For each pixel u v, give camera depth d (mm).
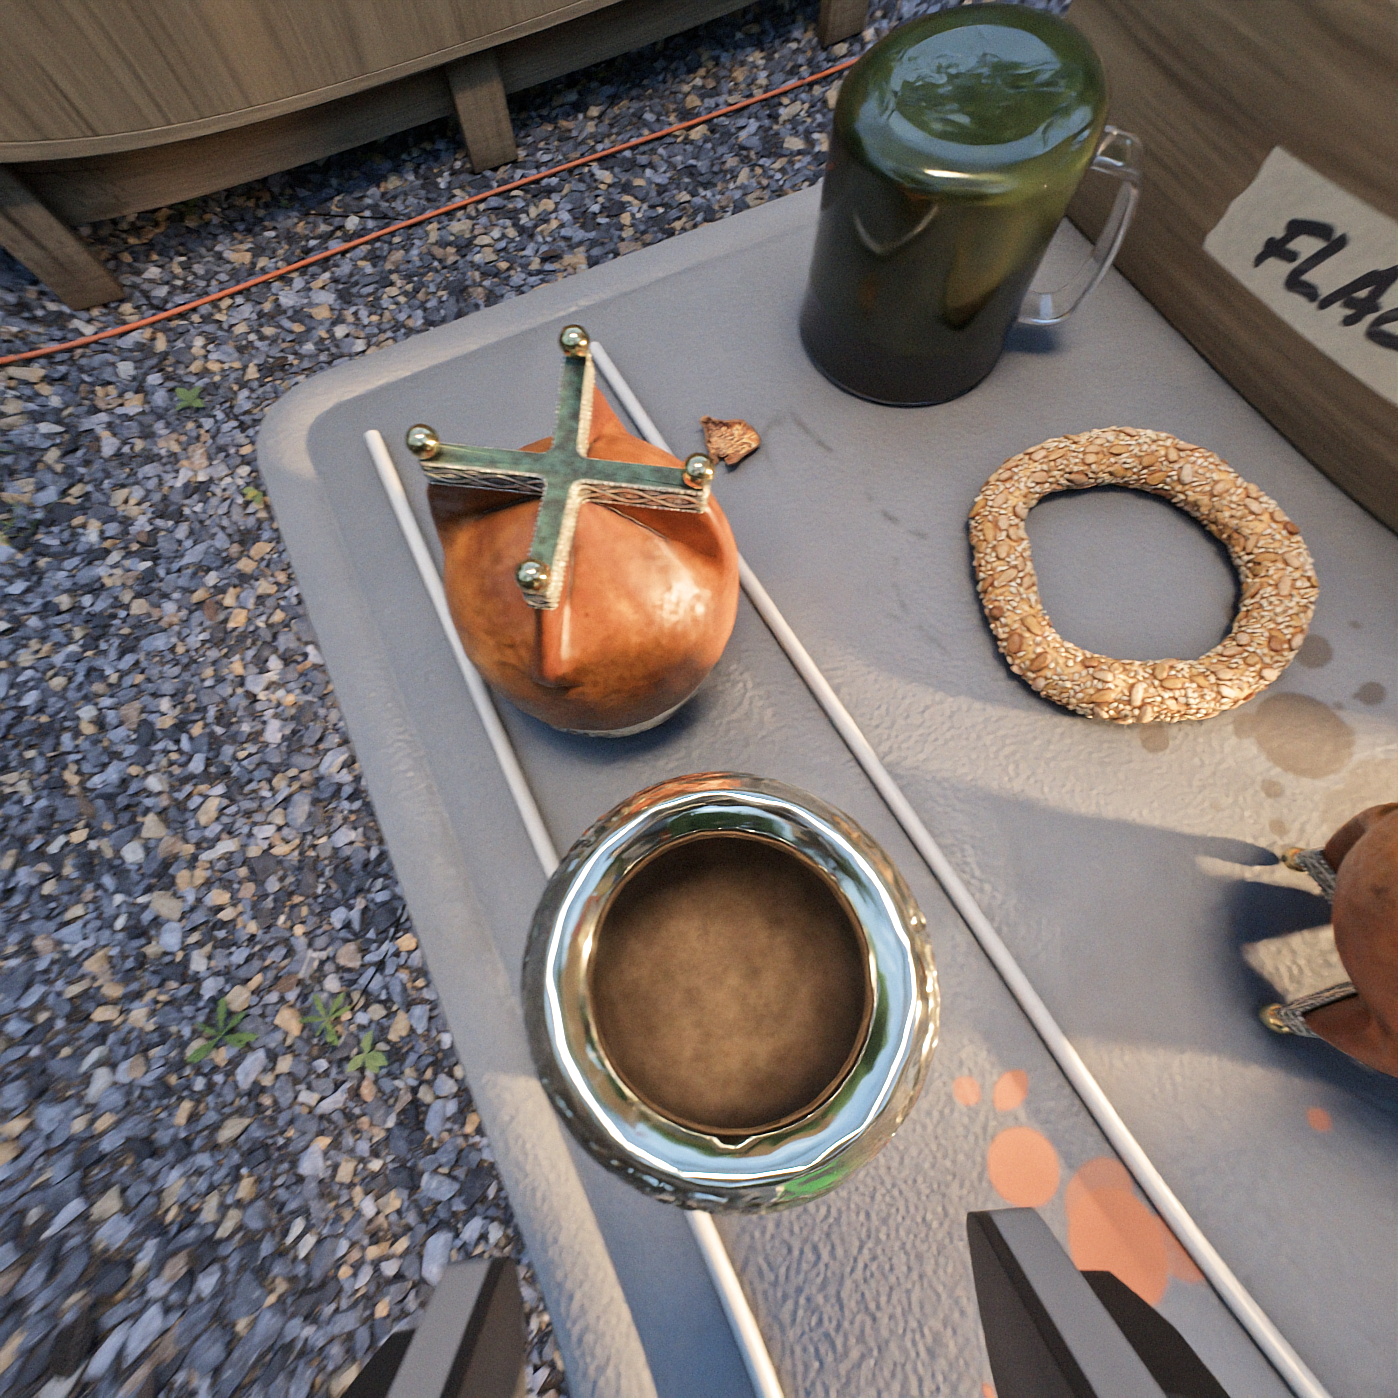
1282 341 296
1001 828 259
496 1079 238
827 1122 131
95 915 999
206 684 1112
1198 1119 227
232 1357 834
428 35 1231
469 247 1403
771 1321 213
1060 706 273
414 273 1389
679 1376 210
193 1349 839
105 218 1320
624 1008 205
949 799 263
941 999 241
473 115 1377
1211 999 237
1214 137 294
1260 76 281
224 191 1481
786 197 371
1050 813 260
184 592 1172
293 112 1297
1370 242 269
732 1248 219
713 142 1477
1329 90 269
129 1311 856
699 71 1557
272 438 329
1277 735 266
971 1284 214
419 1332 76
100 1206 885
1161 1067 231
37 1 1102
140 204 1319
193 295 1393
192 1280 858
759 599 287
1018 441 314
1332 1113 227
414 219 1417
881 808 263
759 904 217
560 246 1395
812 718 275
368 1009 945
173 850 1026
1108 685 255
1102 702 258
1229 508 283
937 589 291
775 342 337
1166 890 249
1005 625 271
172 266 1420
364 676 288
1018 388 323
